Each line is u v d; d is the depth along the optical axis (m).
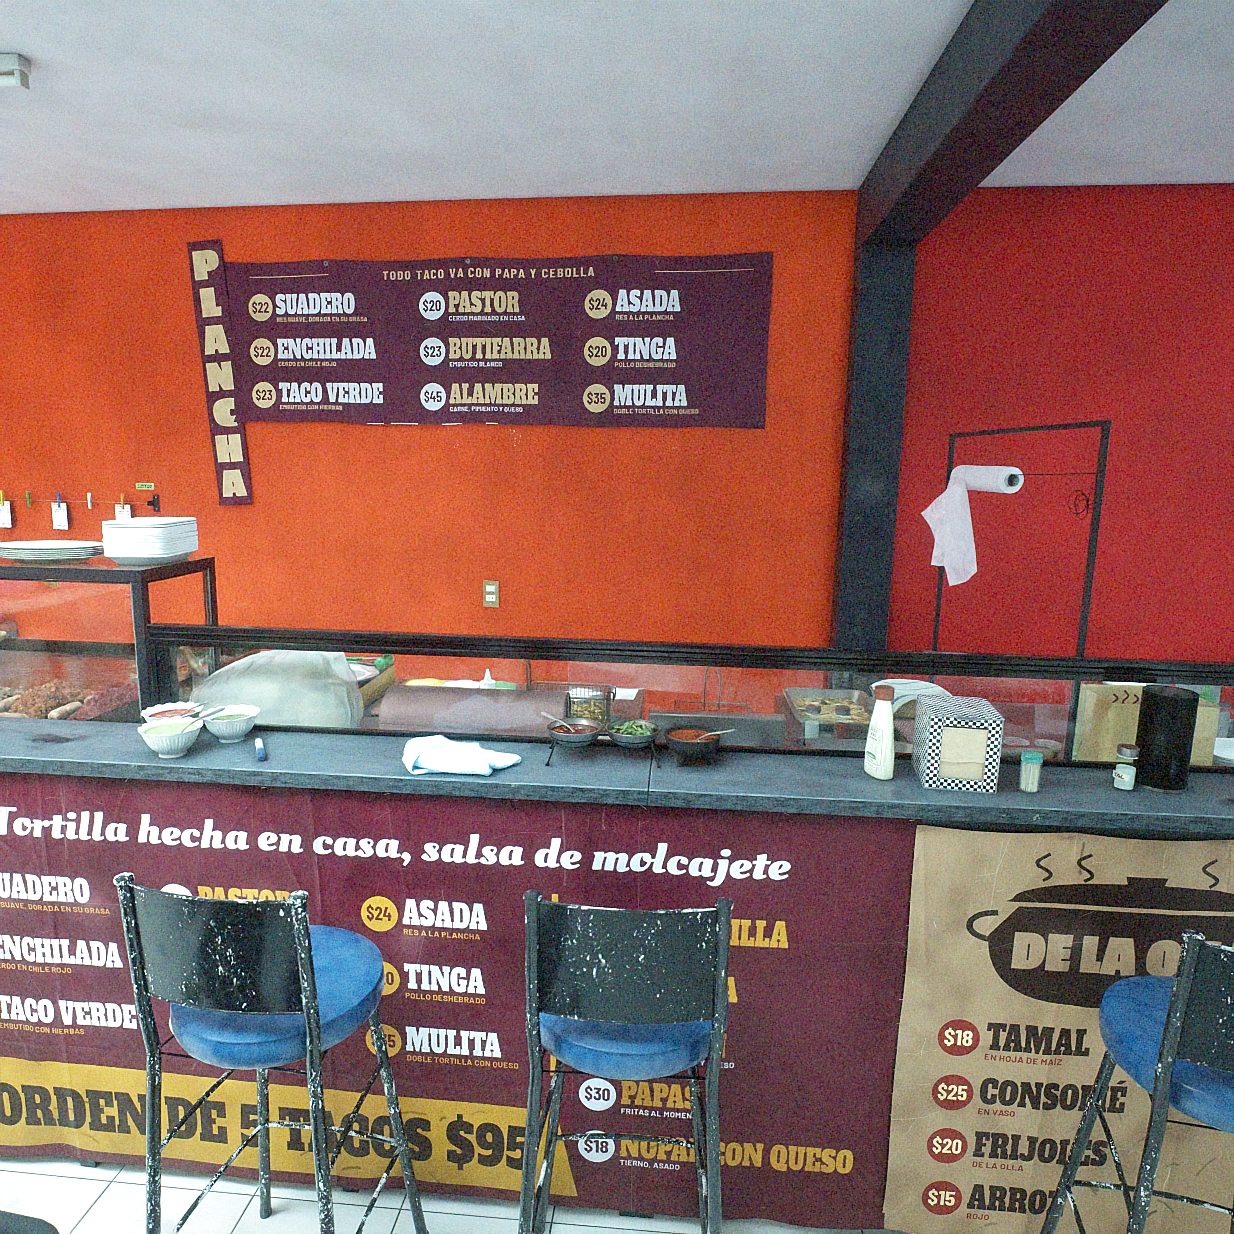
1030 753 1.658
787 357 3.278
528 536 3.552
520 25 2.019
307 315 3.530
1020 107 1.870
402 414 3.534
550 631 3.607
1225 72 2.155
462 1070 1.801
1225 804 1.623
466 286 3.412
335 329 3.522
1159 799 1.642
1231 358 3.047
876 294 3.076
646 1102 1.779
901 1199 1.777
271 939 1.280
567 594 3.568
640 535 3.480
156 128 2.687
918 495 3.290
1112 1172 1.723
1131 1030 1.391
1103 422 1.731
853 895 1.669
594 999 1.306
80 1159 1.939
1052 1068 1.694
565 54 2.158
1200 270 3.015
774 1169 1.783
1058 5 1.459
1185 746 1.660
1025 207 3.066
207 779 1.712
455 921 1.743
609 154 2.846
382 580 3.683
